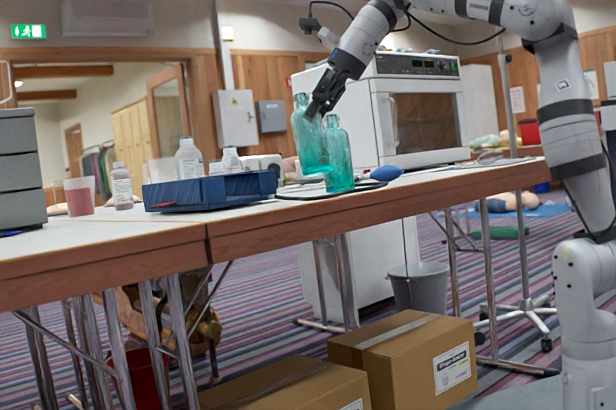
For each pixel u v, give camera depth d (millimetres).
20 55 4611
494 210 5920
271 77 6398
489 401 1030
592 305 779
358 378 1394
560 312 840
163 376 1245
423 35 8244
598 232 795
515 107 8167
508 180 1396
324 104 1124
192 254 821
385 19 1043
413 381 1548
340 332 2489
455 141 1911
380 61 1611
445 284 2442
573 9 7207
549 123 827
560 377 1078
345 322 2457
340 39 1063
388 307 2862
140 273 768
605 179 803
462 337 1683
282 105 6382
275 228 920
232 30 6069
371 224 1065
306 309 3034
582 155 799
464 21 8553
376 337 1682
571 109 805
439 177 1247
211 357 2012
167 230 793
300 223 954
